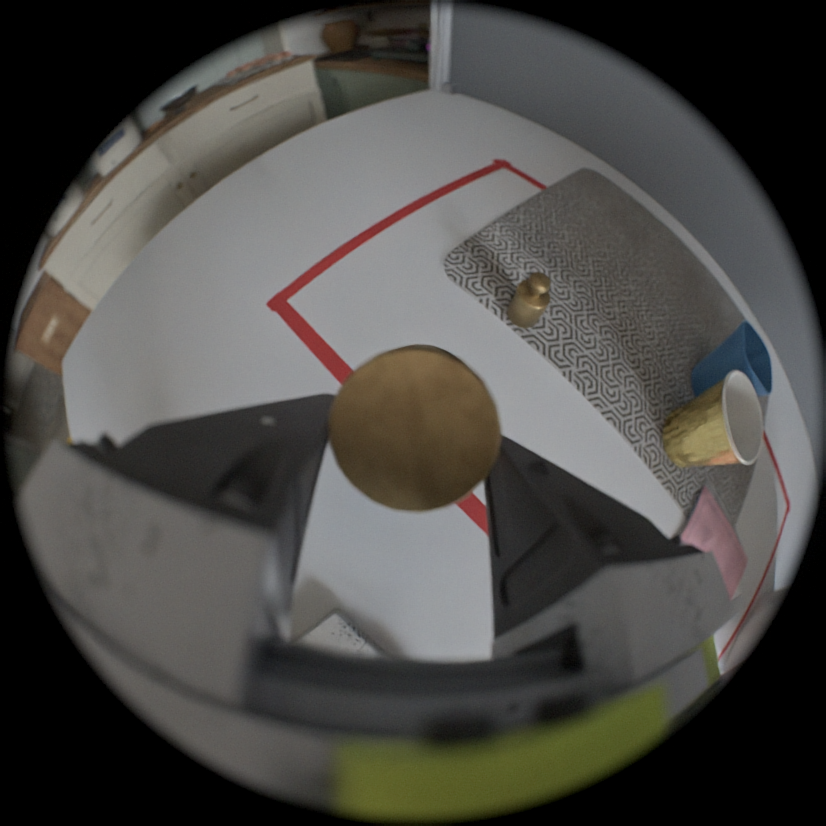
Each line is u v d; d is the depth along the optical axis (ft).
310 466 0.187
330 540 0.761
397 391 0.228
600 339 0.884
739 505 0.731
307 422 0.223
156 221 2.565
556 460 0.805
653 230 1.036
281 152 1.182
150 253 1.044
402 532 0.767
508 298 0.914
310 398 0.276
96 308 0.989
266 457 0.168
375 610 0.716
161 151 1.775
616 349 0.876
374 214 1.017
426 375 0.225
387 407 0.231
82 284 2.101
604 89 0.728
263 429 0.191
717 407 0.538
